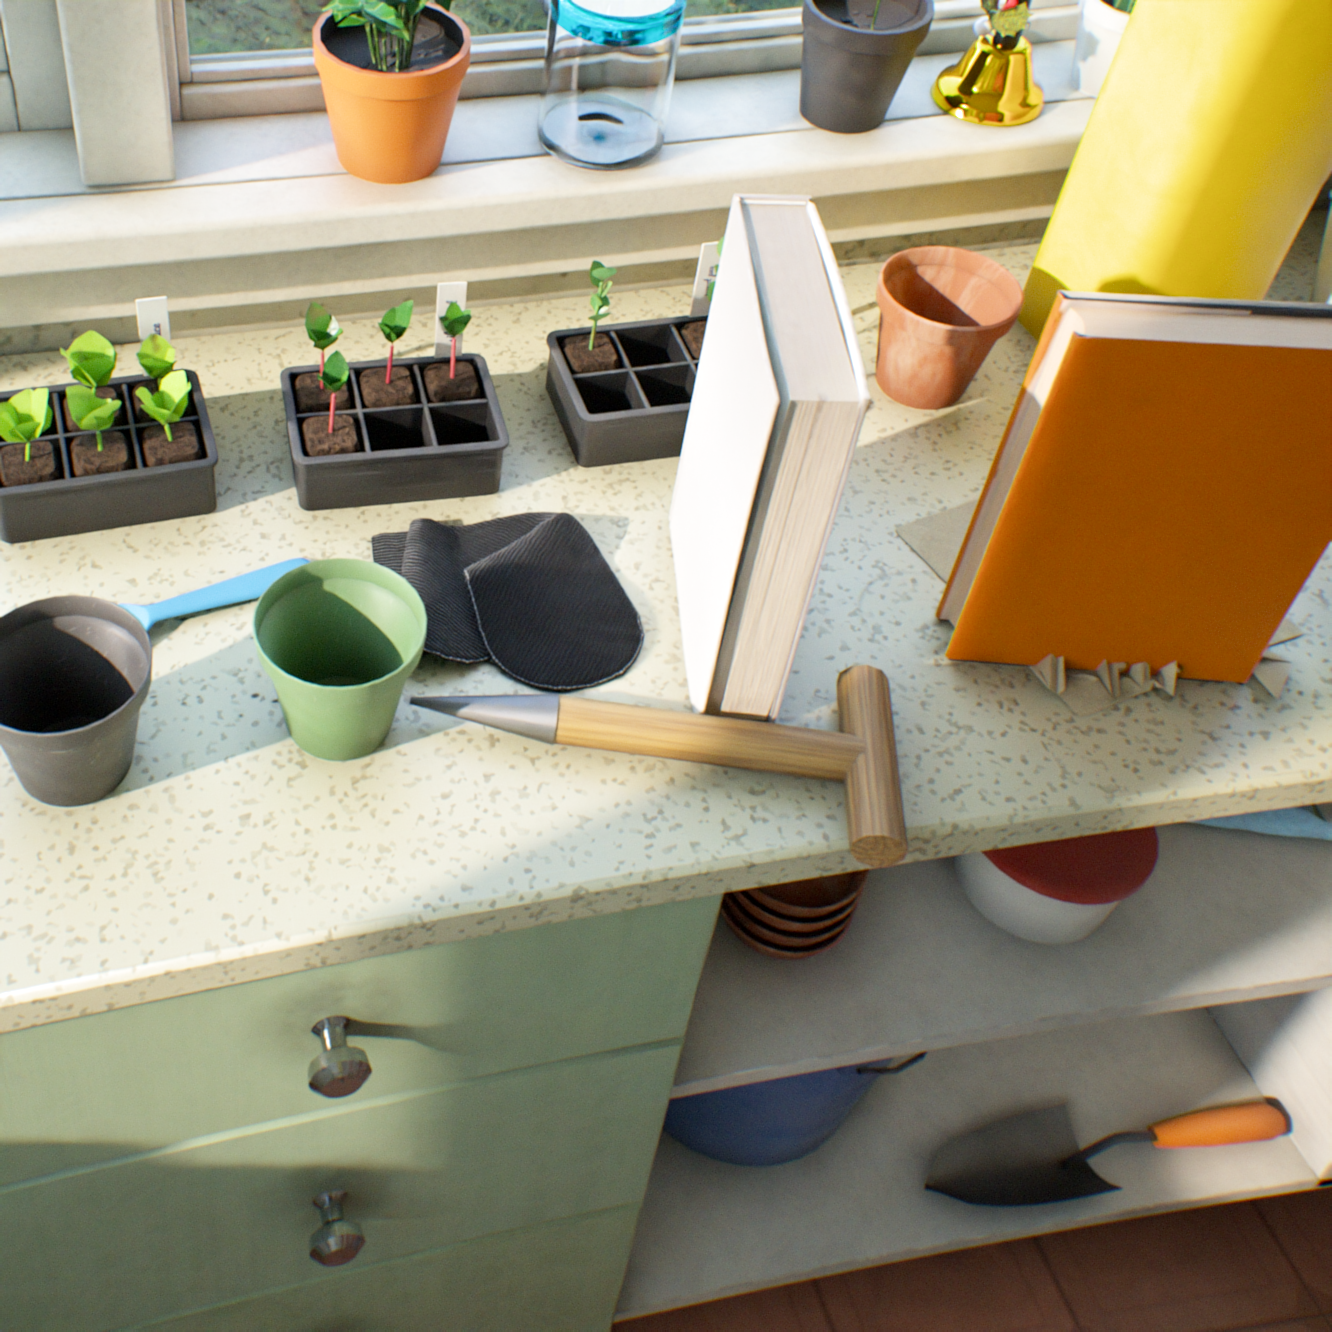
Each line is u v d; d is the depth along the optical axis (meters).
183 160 1.081
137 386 1.027
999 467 0.894
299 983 0.862
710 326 0.915
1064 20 1.232
